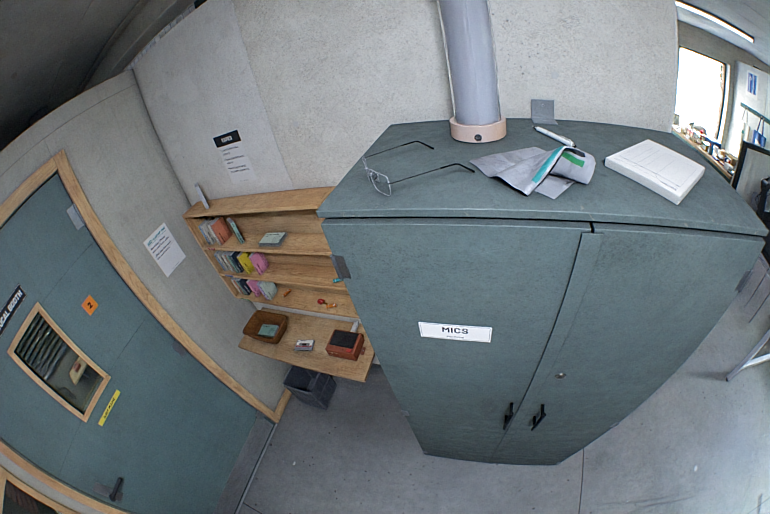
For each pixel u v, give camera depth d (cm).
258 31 63.5
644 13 34.0
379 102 72.3
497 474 133.1
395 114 73.6
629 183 35.3
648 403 130.5
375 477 145.9
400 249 44.2
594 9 39.7
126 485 65.1
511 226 36.2
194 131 93.2
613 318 41.1
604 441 125.7
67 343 58.6
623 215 30.4
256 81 75.0
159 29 71.7
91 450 55.4
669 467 90.2
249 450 152.2
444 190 42.1
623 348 45.3
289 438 172.6
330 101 75.2
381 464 152.2
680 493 71.6
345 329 144.3
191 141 97.0
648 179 32.8
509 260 39.9
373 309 56.6
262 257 126.1
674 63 38.0
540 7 44.7
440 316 52.5
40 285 49.5
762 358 81.1
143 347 95.6
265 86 75.7
